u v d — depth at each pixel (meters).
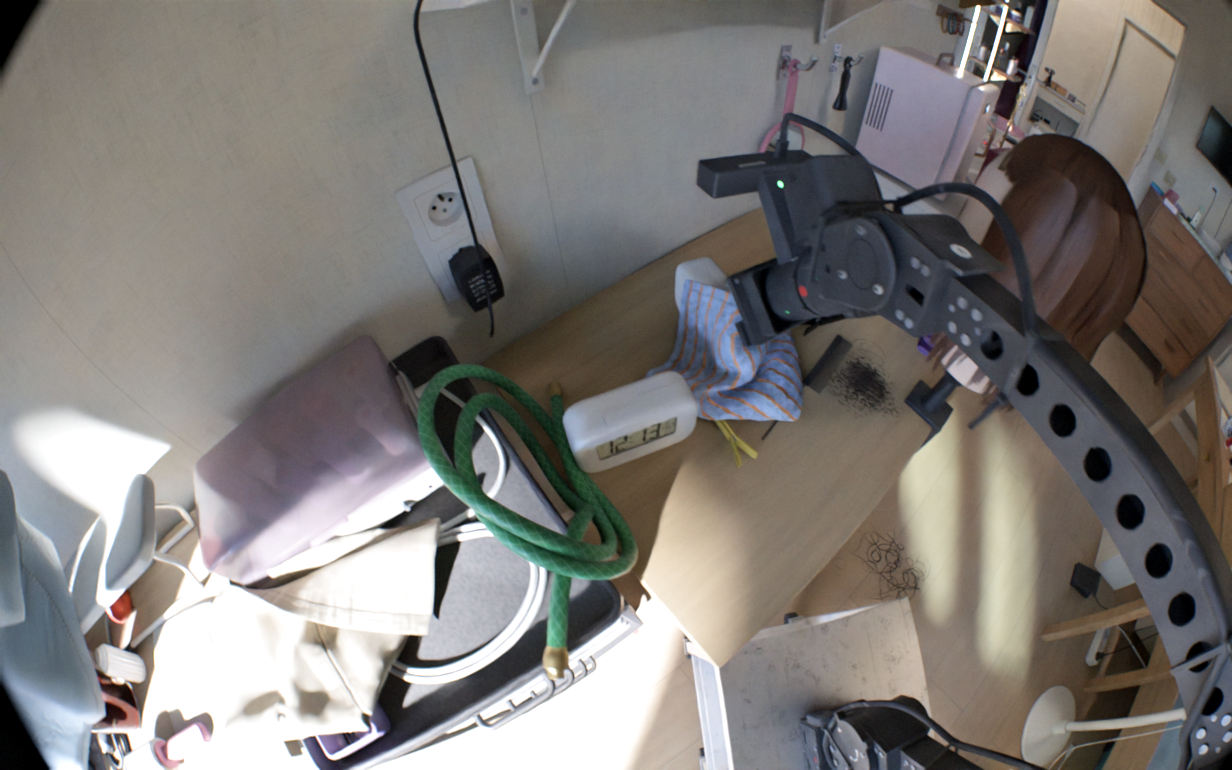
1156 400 1.227
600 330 0.578
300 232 0.297
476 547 0.361
